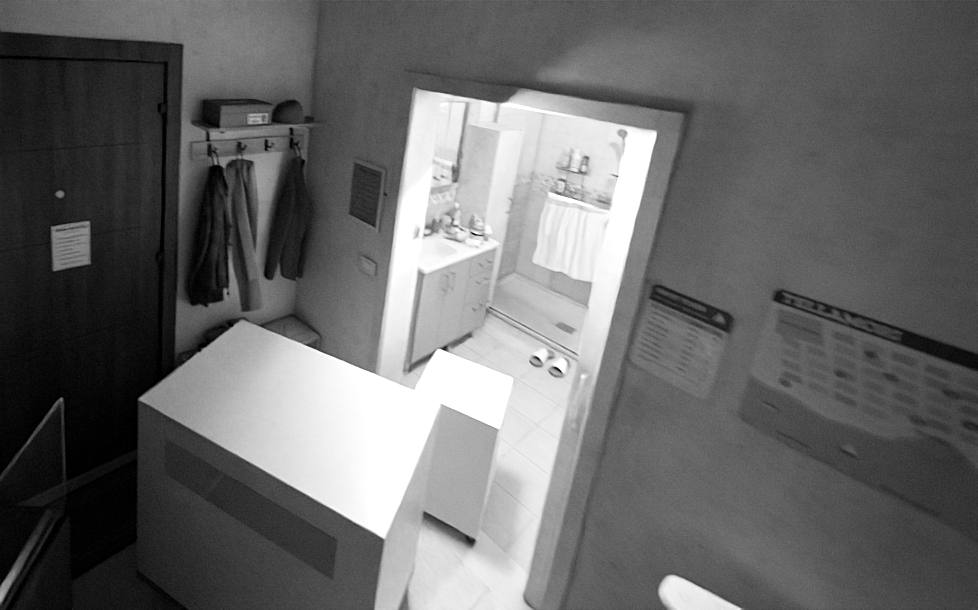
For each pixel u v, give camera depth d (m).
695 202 1.448
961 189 1.072
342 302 2.757
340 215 2.719
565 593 1.846
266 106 2.430
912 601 1.169
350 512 1.420
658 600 1.599
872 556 1.215
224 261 2.510
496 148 3.754
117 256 2.308
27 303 2.098
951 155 1.079
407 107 2.274
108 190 2.211
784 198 1.296
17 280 2.052
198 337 2.712
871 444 1.203
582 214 3.587
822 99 1.229
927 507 1.140
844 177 1.208
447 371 2.467
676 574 1.553
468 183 3.969
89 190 2.158
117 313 2.372
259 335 2.201
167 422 1.711
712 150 1.408
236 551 1.647
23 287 2.073
